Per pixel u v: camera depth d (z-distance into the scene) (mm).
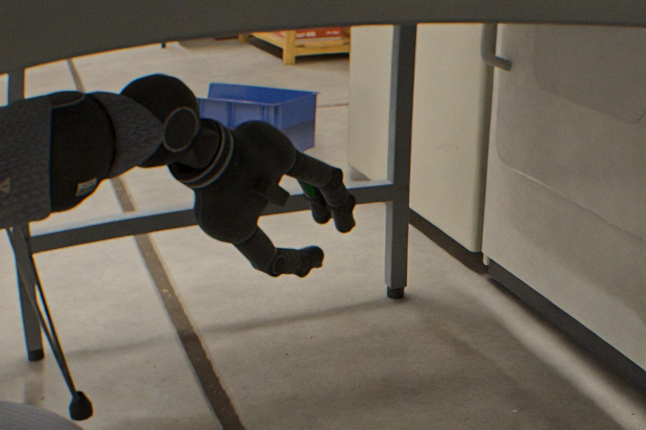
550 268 1569
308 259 908
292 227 1998
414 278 1784
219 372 1416
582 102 1330
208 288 1688
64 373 912
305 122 2524
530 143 1480
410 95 1518
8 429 894
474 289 1757
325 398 1367
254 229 800
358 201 1567
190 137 671
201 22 209
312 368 1444
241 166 751
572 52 1324
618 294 1414
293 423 1300
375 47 2029
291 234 1959
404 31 1456
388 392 1396
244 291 1684
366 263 1836
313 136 2581
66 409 1282
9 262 1772
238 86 2627
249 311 1610
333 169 860
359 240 1948
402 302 1683
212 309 1609
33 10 182
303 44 3907
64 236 1335
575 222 1476
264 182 761
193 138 675
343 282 1746
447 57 1734
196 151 687
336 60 4010
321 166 844
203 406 1321
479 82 1647
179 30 207
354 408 1348
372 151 2148
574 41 1313
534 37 1405
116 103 609
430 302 1691
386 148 2072
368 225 2033
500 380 1453
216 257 1825
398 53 1472
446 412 1358
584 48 1296
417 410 1356
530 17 252
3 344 1446
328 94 3300
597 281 1456
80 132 573
